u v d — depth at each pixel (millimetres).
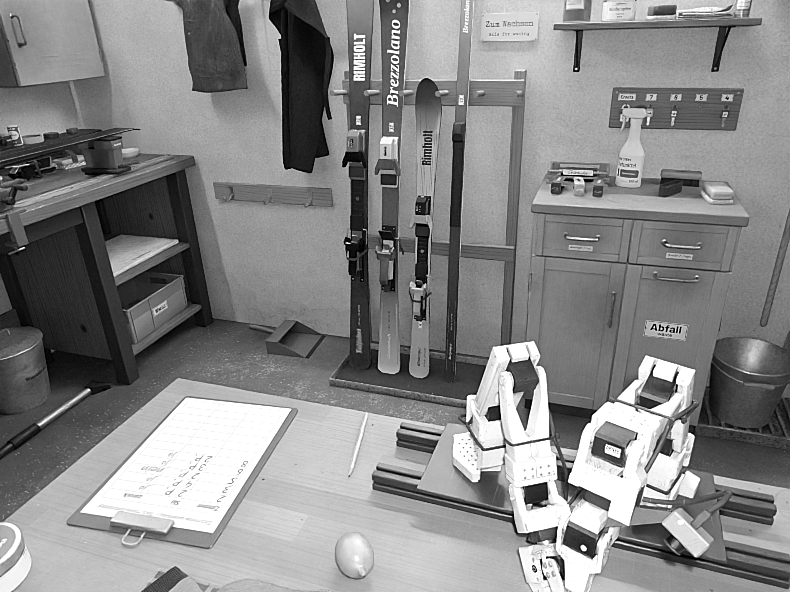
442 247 2448
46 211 2016
